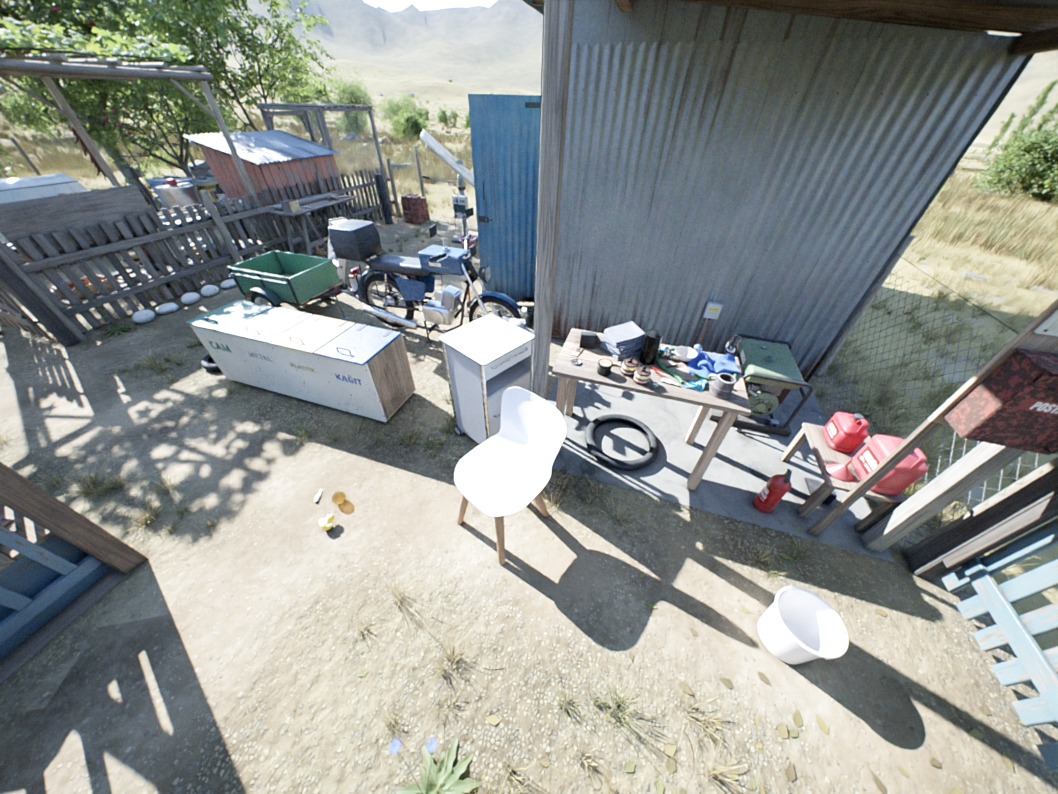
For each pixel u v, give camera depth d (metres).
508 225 3.871
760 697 1.532
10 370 3.236
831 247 2.593
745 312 3.057
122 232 3.819
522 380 2.345
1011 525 1.556
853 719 1.481
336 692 1.519
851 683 1.575
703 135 2.431
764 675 1.589
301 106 5.846
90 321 3.736
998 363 1.289
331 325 2.763
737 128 2.360
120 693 1.503
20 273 3.186
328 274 4.009
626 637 1.696
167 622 1.709
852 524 2.180
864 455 2.006
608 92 2.456
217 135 5.370
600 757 1.382
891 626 1.753
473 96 3.162
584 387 3.192
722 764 1.373
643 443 2.674
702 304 3.123
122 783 1.306
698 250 2.884
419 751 1.385
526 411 1.909
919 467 1.790
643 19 2.185
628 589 1.865
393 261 3.329
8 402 2.901
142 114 7.349
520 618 1.751
